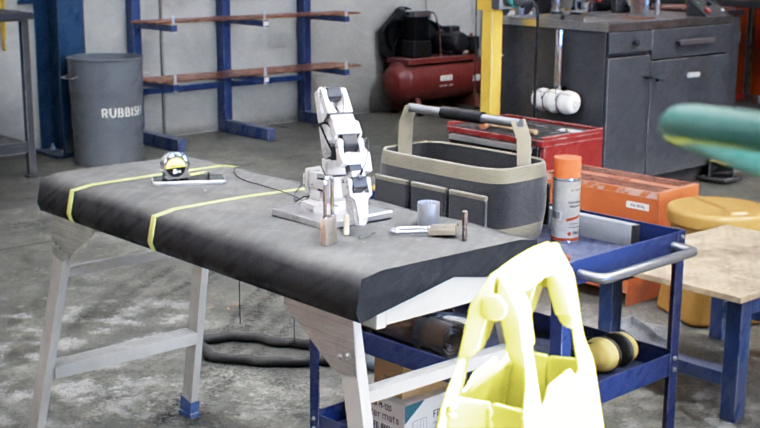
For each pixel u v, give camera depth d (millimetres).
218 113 8517
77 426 3458
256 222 2533
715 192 6605
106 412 3560
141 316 4441
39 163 7312
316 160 7455
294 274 2281
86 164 7210
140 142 7315
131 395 3690
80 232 2902
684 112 821
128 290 4759
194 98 8368
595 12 6572
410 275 2225
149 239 2634
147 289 4774
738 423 3505
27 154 6873
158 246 2616
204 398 3670
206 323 4367
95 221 2802
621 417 3544
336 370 2249
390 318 2224
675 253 2721
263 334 4150
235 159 7473
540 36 6450
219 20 7835
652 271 3641
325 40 9027
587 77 6260
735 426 3484
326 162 2501
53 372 3128
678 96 6588
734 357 3469
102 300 4630
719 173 6813
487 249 2350
